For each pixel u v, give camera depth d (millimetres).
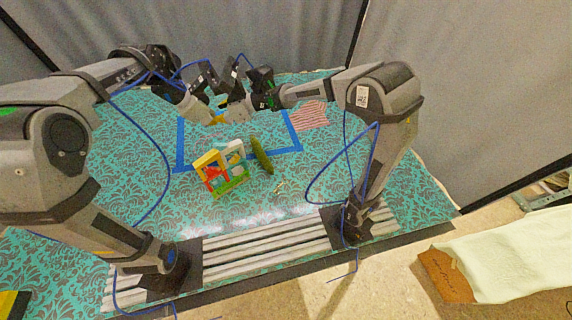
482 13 509
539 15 418
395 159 303
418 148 780
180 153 739
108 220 267
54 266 512
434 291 1269
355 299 1224
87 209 238
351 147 798
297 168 726
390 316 1183
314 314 1171
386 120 253
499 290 985
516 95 471
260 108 549
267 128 837
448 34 602
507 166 518
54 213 199
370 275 1305
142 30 782
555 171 418
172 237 566
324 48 1038
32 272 502
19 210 193
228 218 606
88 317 457
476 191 603
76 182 212
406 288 1271
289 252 535
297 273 532
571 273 895
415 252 1402
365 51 989
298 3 837
